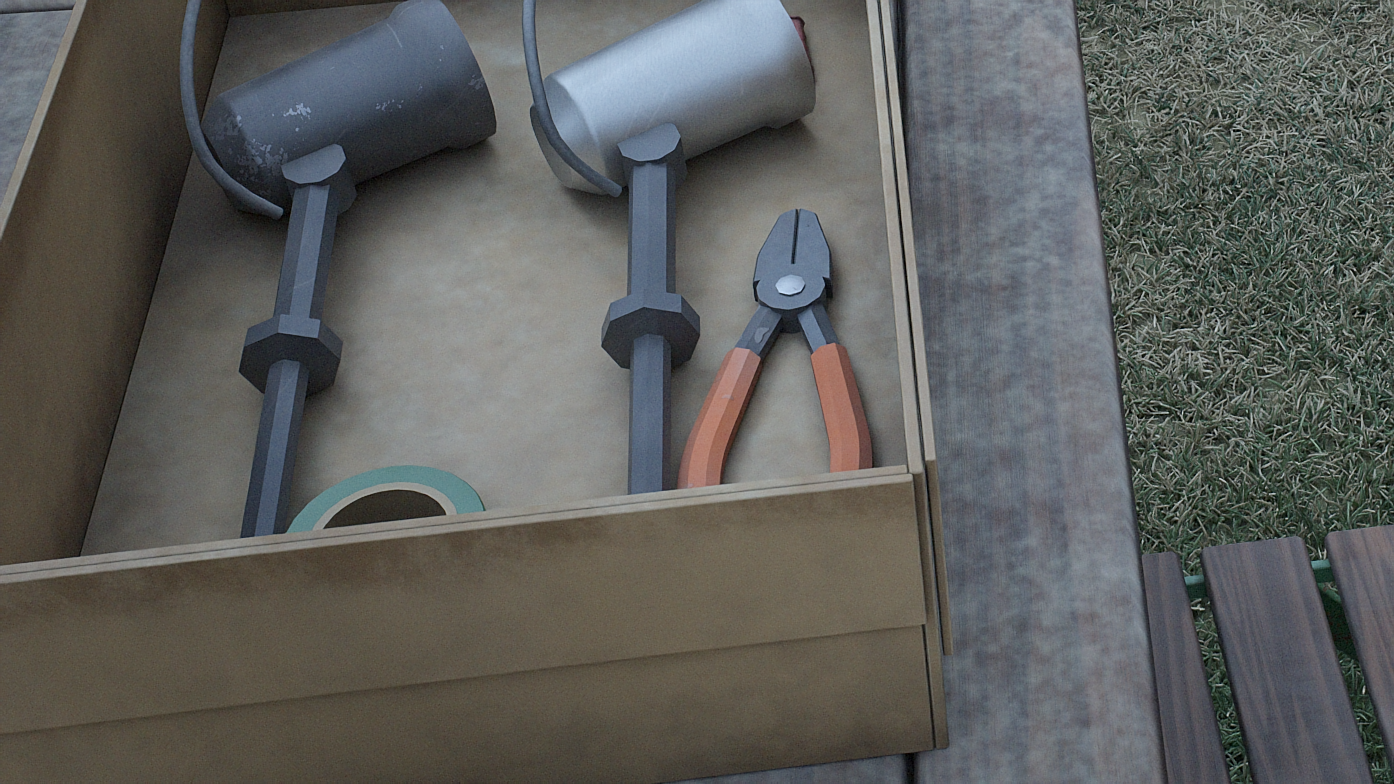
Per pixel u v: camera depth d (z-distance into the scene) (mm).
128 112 857
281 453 774
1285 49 2200
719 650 666
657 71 881
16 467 721
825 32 978
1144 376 1854
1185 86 2159
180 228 892
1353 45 2197
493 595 639
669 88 880
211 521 775
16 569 620
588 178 856
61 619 625
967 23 987
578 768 686
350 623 639
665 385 793
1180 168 2044
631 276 827
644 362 797
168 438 806
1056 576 751
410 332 843
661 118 879
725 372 807
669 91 880
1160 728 708
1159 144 2089
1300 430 1806
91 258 804
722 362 815
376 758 674
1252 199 2032
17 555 716
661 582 644
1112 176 2046
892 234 714
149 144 878
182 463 796
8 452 716
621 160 875
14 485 718
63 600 622
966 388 818
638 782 692
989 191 901
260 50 980
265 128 867
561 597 642
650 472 763
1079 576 751
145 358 837
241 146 864
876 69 779
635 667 666
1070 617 738
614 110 872
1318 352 1864
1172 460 1783
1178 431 1820
